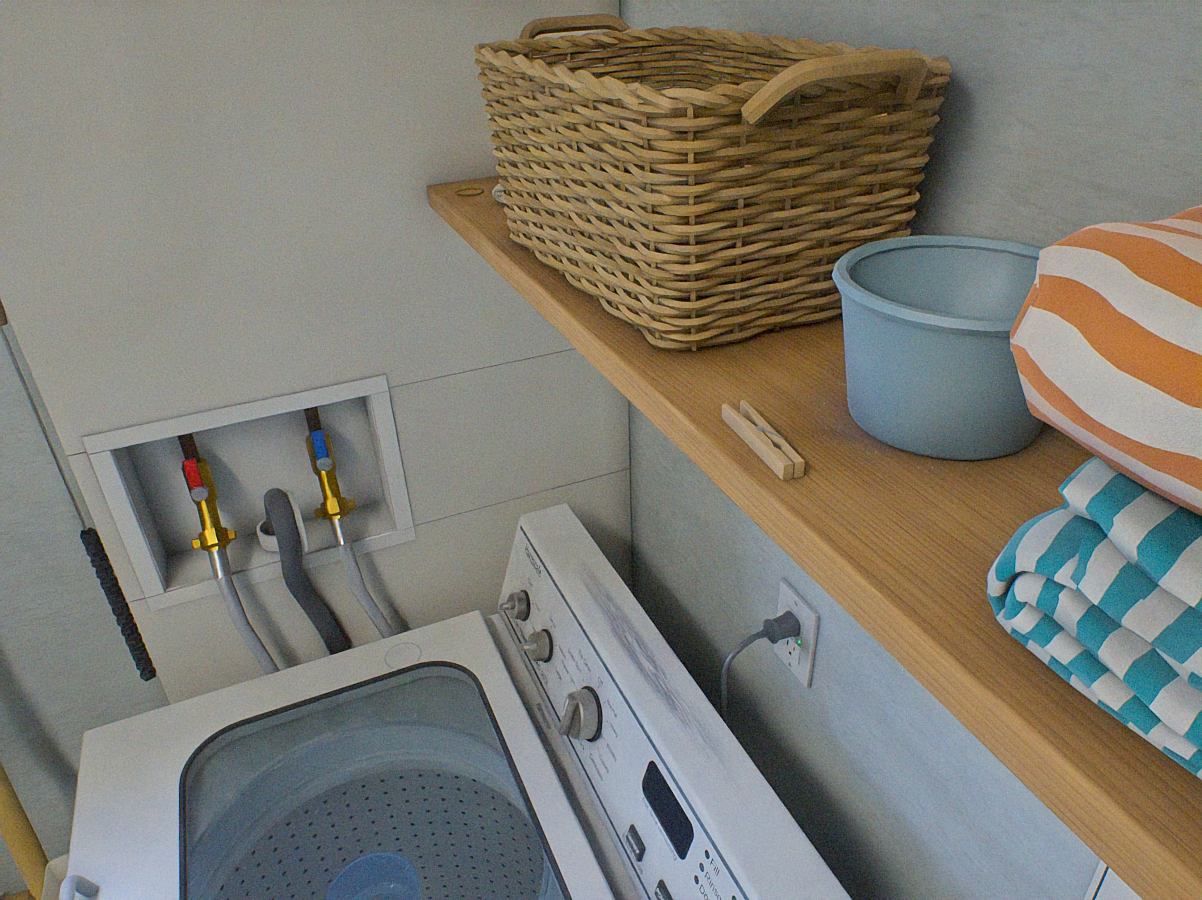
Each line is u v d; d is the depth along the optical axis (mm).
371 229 1041
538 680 1168
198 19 874
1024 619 320
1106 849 284
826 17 708
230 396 1064
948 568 383
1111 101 500
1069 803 294
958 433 445
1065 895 690
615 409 1314
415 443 1200
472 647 1216
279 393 1088
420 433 1196
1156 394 250
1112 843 281
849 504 429
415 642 1228
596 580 1119
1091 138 517
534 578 1195
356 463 1271
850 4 679
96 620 1224
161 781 1036
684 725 908
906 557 391
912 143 570
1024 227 577
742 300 576
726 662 967
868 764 922
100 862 946
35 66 838
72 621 1210
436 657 1201
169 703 1337
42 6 819
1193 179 468
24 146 864
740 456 472
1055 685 322
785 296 653
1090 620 302
